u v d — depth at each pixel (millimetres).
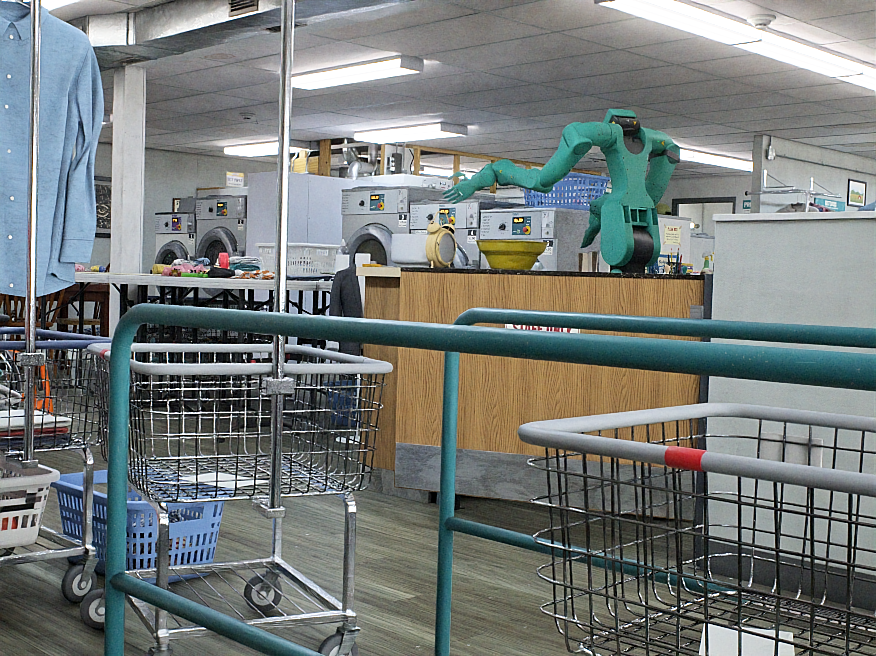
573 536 3957
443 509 2440
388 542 3774
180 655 2587
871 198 12294
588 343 1171
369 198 9283
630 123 4640
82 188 2994
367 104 9631
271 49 7445
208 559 3265
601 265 8070
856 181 11993
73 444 2966
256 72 8295
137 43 7212
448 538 2442
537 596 3177
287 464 2740
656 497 3633
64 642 2651
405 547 3711
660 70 7720
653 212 4654
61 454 5360
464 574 3391
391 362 4601
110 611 1898
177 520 3327
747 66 7483
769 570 3360
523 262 4802
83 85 2974
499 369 3839
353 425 6677
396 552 3638
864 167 12141
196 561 3235
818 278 3246
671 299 3597
